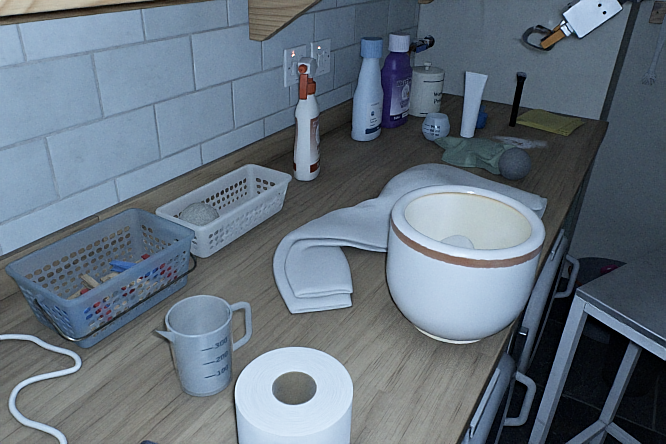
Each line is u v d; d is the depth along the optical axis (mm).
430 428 585
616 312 993
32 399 602
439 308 642
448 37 1755
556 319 2217
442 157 1281
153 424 577
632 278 1091
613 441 1686
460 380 649
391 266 691
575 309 1069
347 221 936
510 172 1158
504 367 1062
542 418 1217
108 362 657
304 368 521
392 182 1037
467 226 782
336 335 714
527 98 1701
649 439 1697
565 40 1578
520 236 719
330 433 466
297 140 1113
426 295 644
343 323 736
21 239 773
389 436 574
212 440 562
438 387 638
